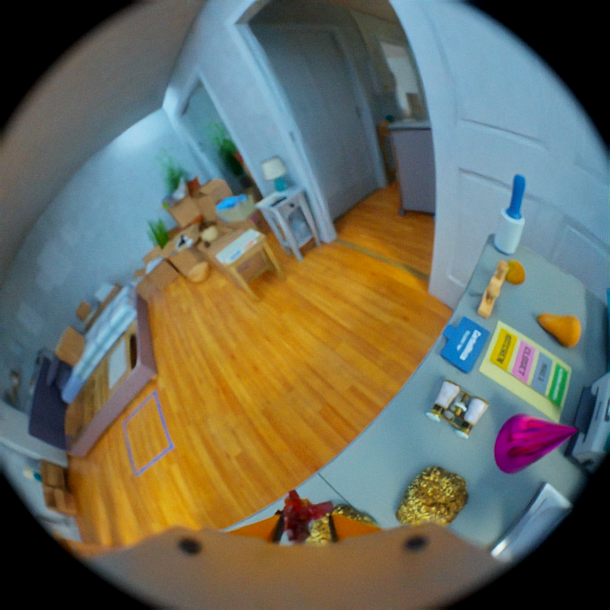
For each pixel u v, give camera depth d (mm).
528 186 327
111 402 1327
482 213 579
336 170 1828
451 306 1083
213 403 1273
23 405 997
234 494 829
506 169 369
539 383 193
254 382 1284
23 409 951
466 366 281
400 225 1732
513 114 205
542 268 302
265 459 942
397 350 1096
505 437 172
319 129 1485
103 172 2029
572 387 134
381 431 291
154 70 875
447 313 1097
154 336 2015
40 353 2042
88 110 693
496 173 415
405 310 1227
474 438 214
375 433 293
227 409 1214
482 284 369
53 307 2169
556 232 302
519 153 284
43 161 655
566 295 229
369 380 1053
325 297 1521
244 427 1103
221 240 1969
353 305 1393
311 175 1436
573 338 154
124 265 3038
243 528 51
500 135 303
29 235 1369
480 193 532
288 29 686
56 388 1432
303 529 62
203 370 1483
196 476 942
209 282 2222
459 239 776
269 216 1654
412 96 3661
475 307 349
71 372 1612
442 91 347
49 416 1026
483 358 286
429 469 209
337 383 1108
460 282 920
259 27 583
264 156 1577
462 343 308
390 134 1214
